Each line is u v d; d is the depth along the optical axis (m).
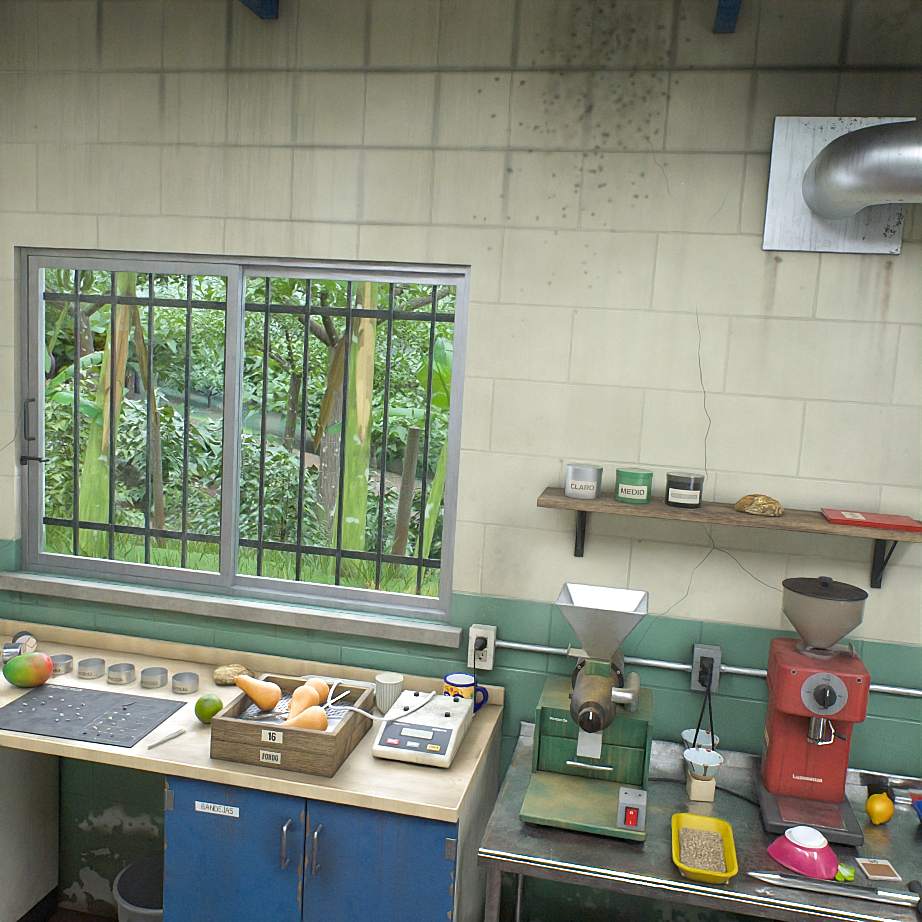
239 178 2.502
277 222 2.493
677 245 2.277
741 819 2.099
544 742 2.194
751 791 2.239
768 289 2.244
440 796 1.963
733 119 2.217
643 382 2.333
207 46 2.479
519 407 2.408
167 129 2.530
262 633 2.641
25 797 2.677
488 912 1.944
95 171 2.591
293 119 2.451
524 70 2.309
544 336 2.373
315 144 2.446
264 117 2.467
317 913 2.031
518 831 1.989
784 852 1.914
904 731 2.292
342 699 2.299
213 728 2.060
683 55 2.225
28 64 2.598
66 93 2.583
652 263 2.295
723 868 1.874
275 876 2.043
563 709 2.180
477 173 2.363
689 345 2.298
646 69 2.246
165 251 2.573
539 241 2.349
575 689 2.076
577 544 2.407
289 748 2.029
